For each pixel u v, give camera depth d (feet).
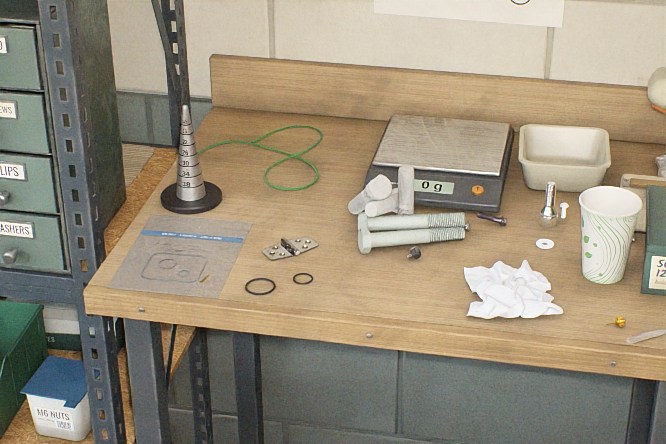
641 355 5.108
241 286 5.566
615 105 6.657
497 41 6.725
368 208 5.862
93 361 6.331
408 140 6.475
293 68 6.945
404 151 6.370
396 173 6.242
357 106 6.974
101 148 6.366
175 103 7.226
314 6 6.847
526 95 6.735
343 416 8.152
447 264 5.706
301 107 7.049
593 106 6.686
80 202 5.886
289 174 6.460
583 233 5.500
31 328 7.189
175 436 8.539
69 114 5.670
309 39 6.945
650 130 6.683
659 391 5.366
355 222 6.036
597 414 7.733
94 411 6.490
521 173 6.446
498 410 7.873
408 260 5.738
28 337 7.156
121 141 7.208
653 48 6.566
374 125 6.941
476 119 6.862
